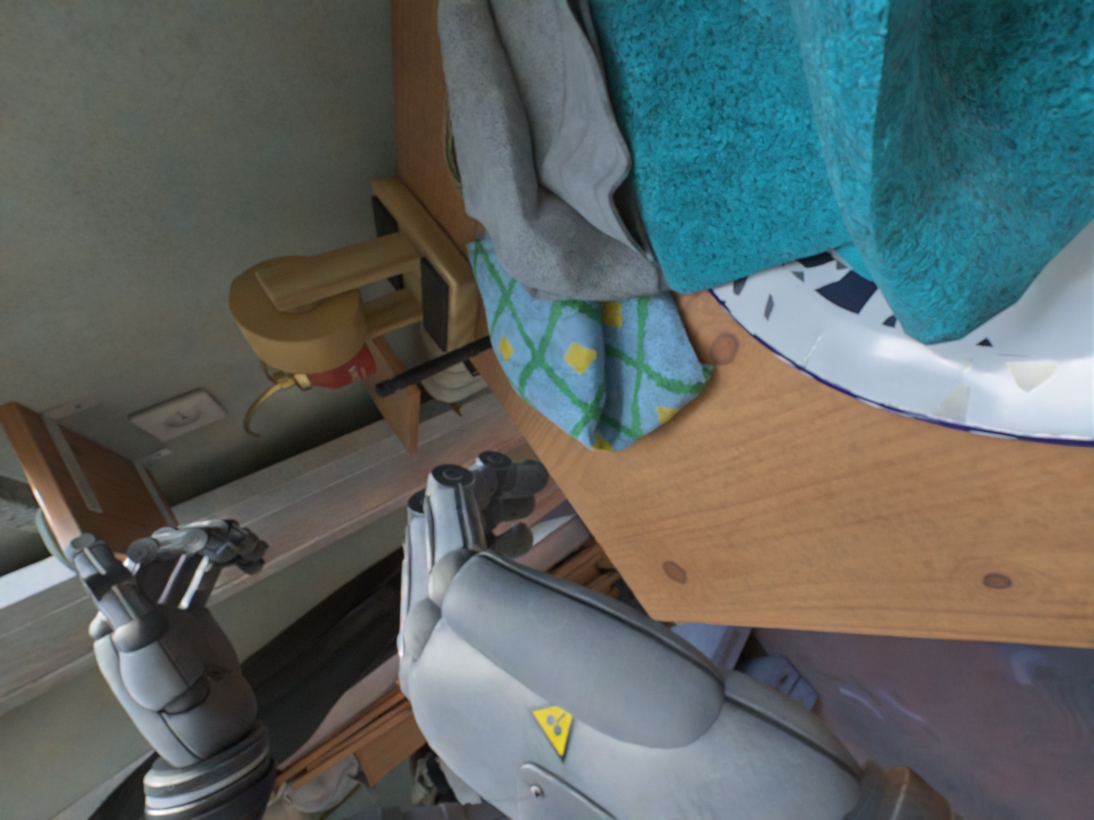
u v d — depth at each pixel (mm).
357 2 317
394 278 476
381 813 306
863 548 223
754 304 178
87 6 244
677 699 81
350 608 1213
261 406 664
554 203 219
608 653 85
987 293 101
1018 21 94
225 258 423
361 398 842
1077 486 147
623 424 299
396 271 396
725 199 162
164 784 244
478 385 799
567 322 251
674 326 234
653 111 158
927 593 208
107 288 379
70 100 270
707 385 252
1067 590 163
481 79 204
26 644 718
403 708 1826
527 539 191
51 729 1006
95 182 312
